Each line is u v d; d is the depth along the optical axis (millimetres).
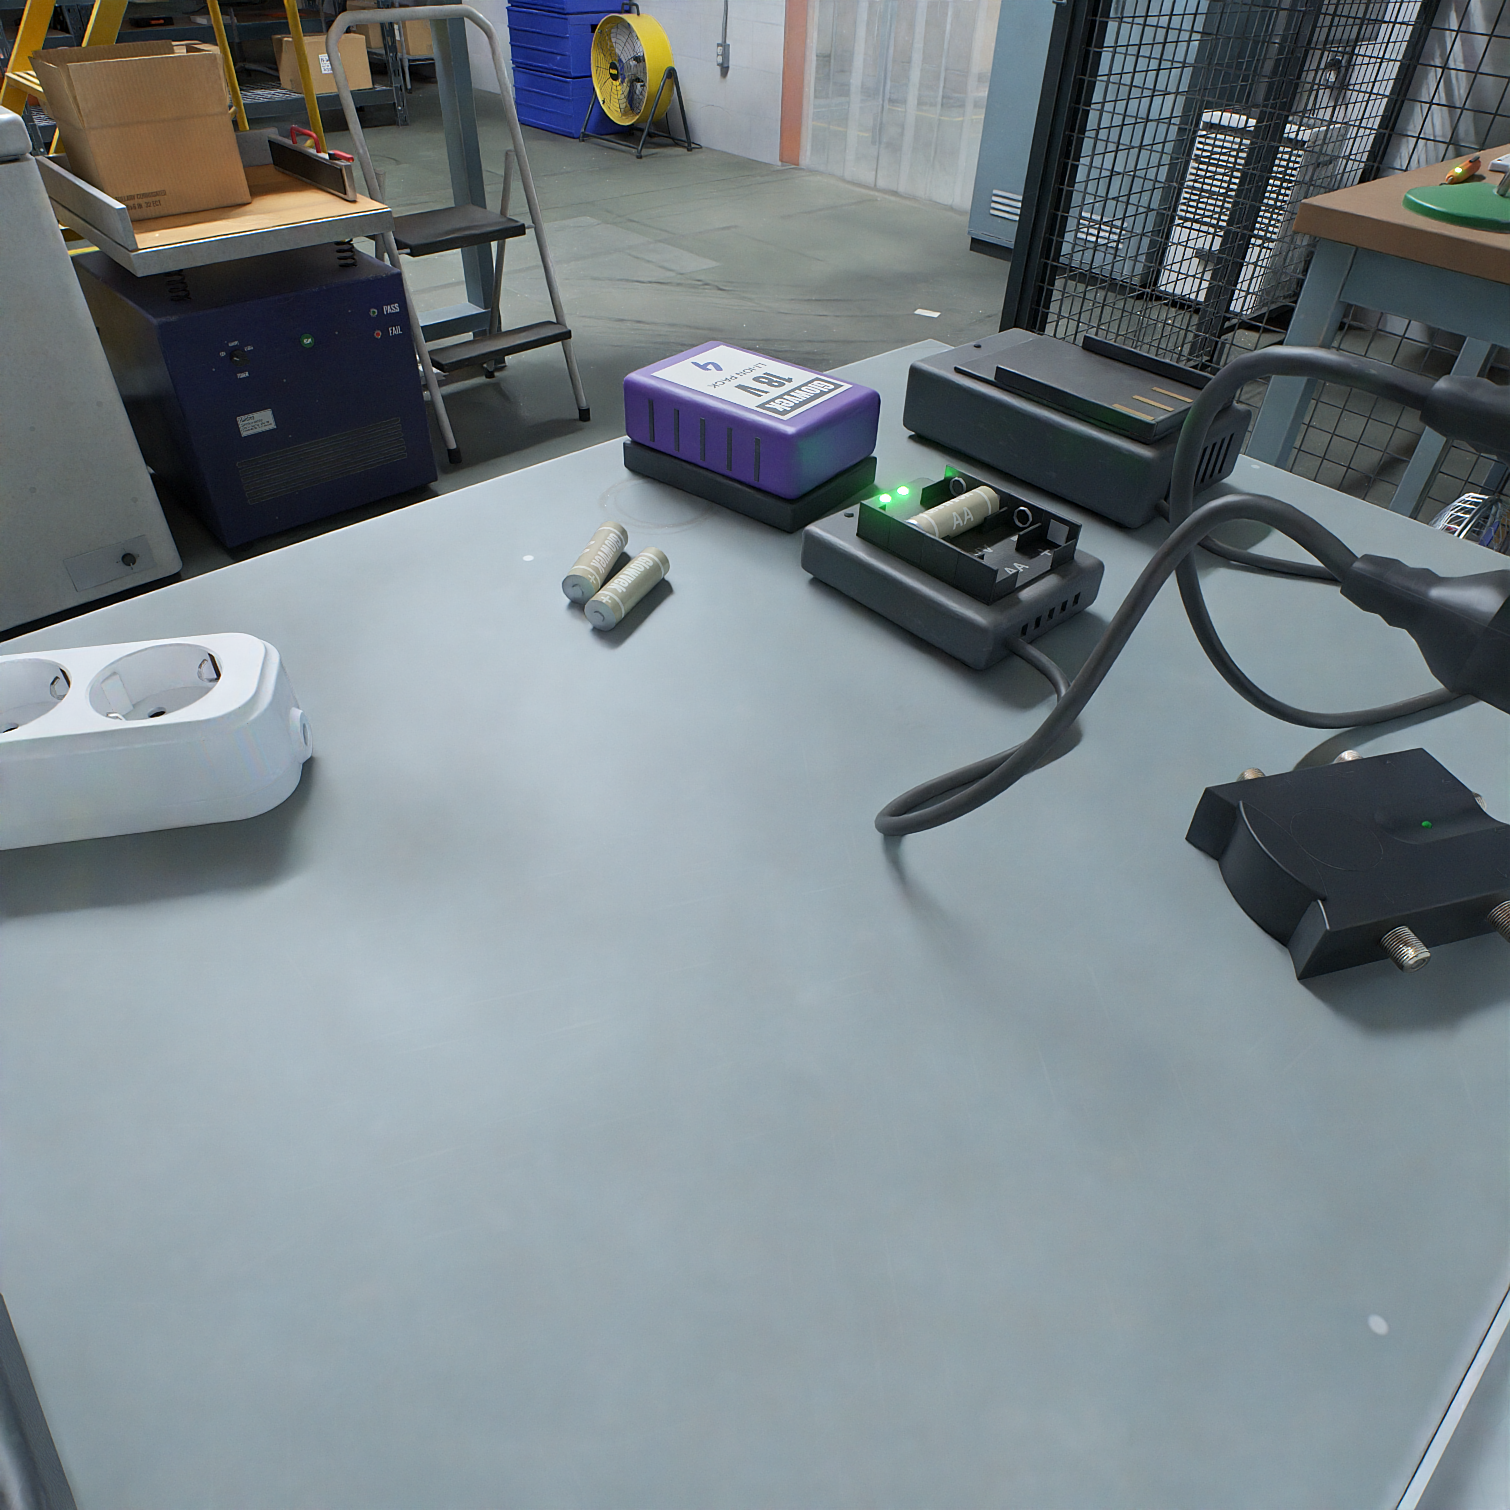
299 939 297
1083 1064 274
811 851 330
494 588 443
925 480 477
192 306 1895
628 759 361
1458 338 3389
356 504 2291
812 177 5079
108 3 2119
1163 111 3351
